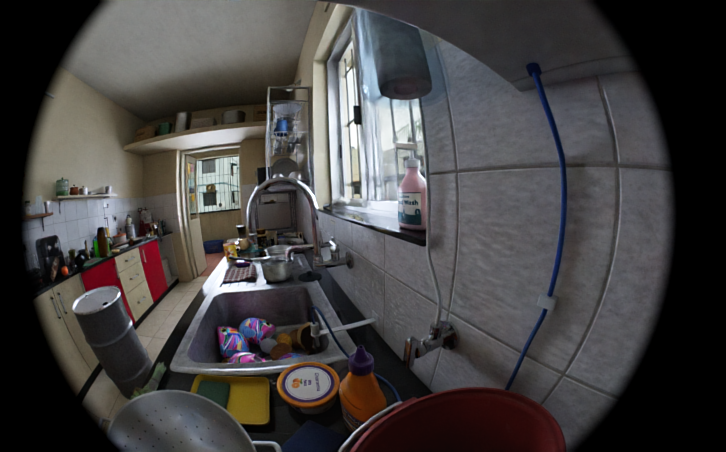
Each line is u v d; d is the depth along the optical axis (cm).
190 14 64.3
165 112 199.5
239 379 28.9
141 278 142.0
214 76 166.3
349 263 65.0
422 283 32.0
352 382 18.5
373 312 50.5
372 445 9.5
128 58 63.3
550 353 9.7
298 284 83.6
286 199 303.7
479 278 20.9
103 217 115.4
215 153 431.6
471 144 20.6
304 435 18.5
